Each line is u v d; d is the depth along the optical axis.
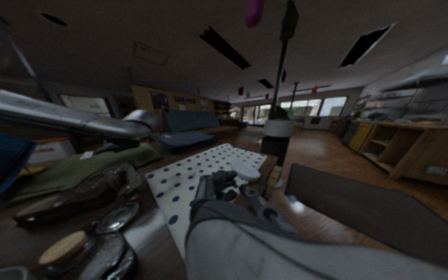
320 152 1.811
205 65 1.937
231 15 0.980
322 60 1.801
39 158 1.163
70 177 0.227
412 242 0.524
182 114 2.642
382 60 1.820
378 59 1.786
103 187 0.165
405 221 0.627
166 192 0.187
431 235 0.553
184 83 2.976
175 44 1.366
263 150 0.911
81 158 0.322
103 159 0.323
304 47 1.452
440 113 1.297
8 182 0.177
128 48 1.436
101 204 0.155
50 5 0.877
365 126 1.667
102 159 0.323
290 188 0.920
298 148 2.043
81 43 1.330
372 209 0.708
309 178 1.063
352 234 0.564
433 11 0.961
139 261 0.099
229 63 1.872
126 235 0.120
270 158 0.334
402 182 0.991
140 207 0.158
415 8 0.932
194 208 0.058
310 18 1.018
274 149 0.822
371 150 1.558
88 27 1.095
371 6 0.911
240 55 1.720
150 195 0.181
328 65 1.984
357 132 1.843
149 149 0.405
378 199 0.791
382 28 1.145
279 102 5.427
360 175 1.112
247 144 2.366
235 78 2.620
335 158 1.554
